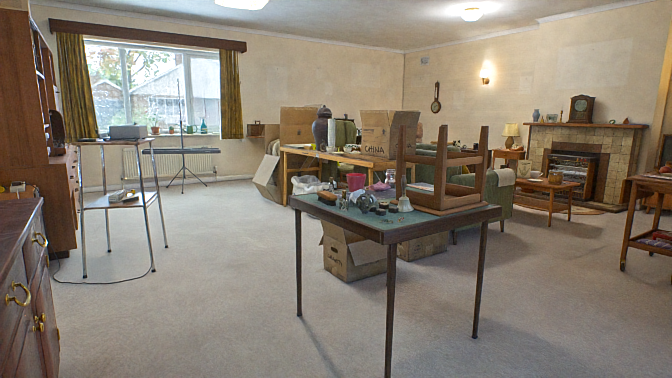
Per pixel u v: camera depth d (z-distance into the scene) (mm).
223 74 5876
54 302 2219
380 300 2283
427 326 2005
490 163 6469
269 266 2779
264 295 2331
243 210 4399
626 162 4539
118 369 1643
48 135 3148
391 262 1448
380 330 1963
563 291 2426
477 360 1729
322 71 7032
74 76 4838
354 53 7353
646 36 4365
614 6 4583
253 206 4597
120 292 2351
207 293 2350
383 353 1773
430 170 3356
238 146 6388
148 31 5181
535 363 1712
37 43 3011
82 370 1635
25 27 2525
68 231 2854
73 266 2743
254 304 2219
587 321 2070
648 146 4451
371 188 2145
